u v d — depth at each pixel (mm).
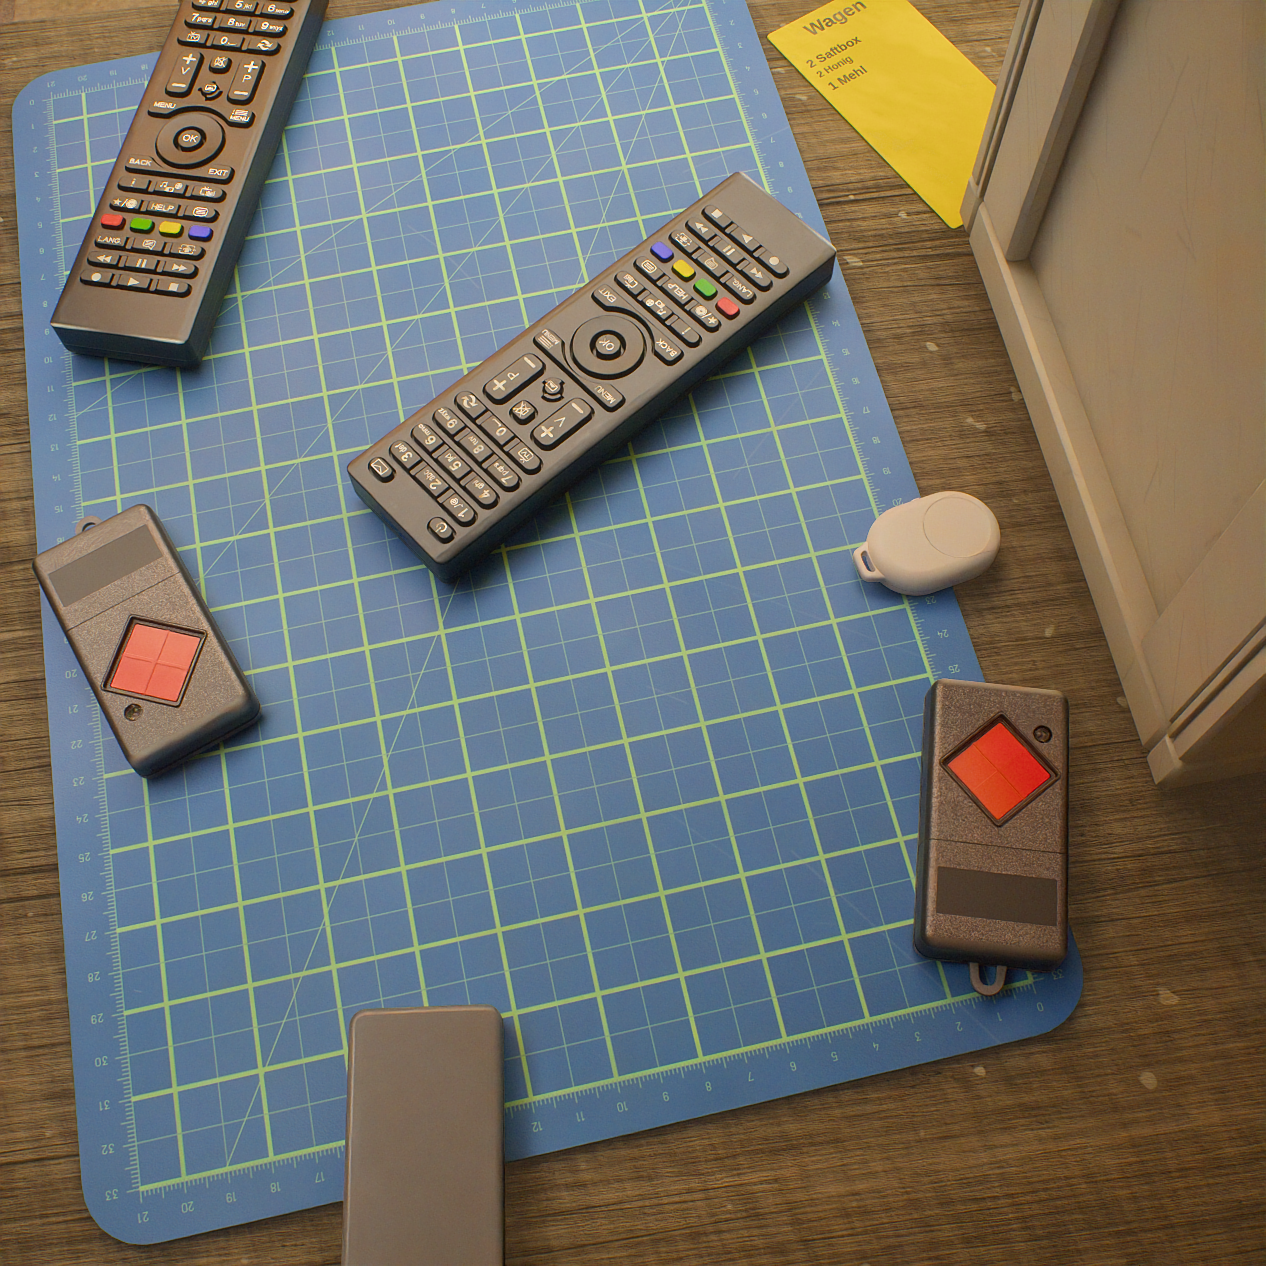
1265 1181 414
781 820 456
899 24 594
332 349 530
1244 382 374
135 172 541
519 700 474
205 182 538
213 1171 416
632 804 459
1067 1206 412
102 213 532
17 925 449
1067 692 476
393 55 588
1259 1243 407
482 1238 393
